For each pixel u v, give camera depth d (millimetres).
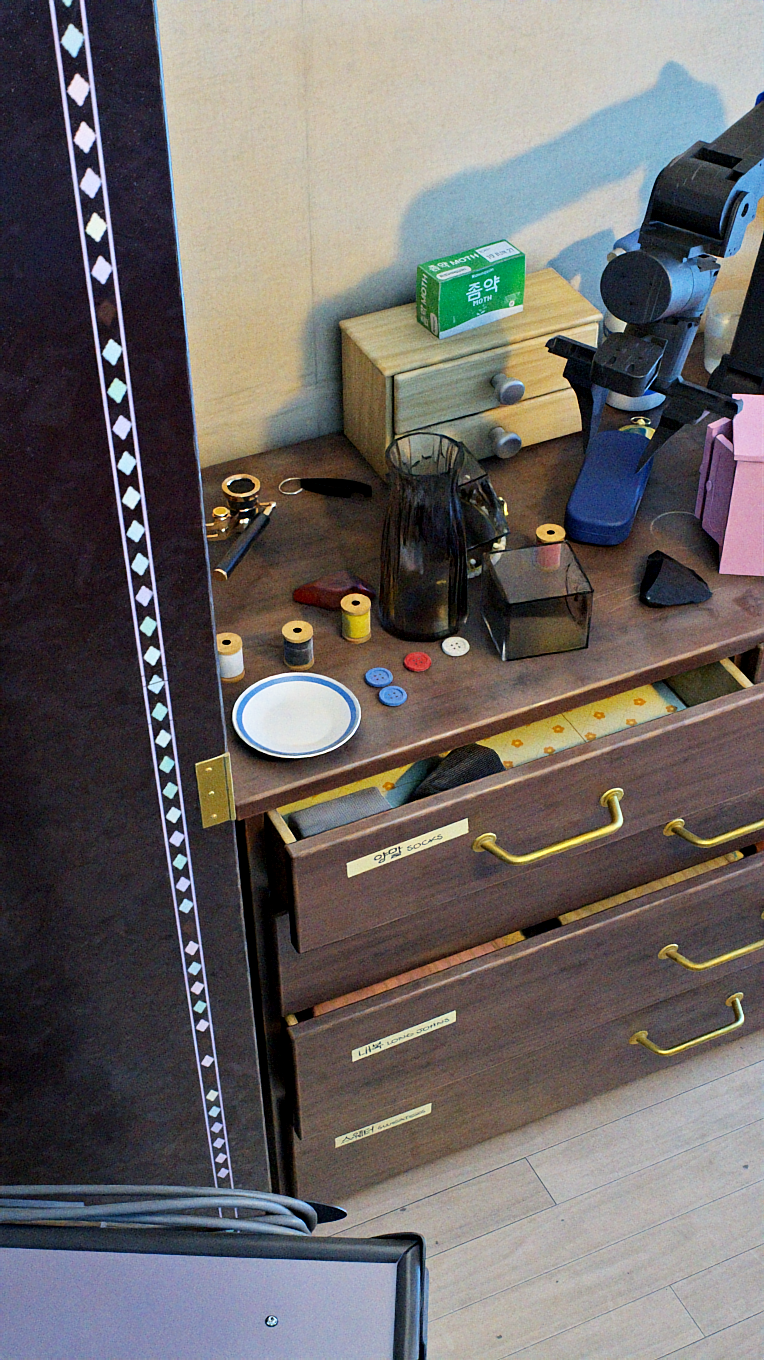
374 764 1703
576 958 2020
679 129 1972
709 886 2036
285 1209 1117
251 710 1727
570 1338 2154
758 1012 2350
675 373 1655
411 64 1782
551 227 1990
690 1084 2399
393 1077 2028
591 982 2069
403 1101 2125
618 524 1874
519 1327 2165
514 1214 2269
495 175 1913
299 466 1999
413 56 1777
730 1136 2344
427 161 1866
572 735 1916
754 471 1776
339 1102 2016
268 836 1736
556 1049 2193
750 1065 2419
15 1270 1091
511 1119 2265
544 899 1961
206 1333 1064
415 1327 1062
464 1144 2258
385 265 1932
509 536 1916
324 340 1965
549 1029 2101
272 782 1678
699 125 1980
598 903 2151
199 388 1939
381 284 1947
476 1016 2014
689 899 2037
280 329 1931
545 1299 2189
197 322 1881
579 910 2146
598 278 2067
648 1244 2239
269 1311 1073
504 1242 2242
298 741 1707
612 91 1902
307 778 1681
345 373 1972
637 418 2056
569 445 2023
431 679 1770
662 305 1553
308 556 1895
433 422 1929
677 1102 2380
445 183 1894
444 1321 2170
